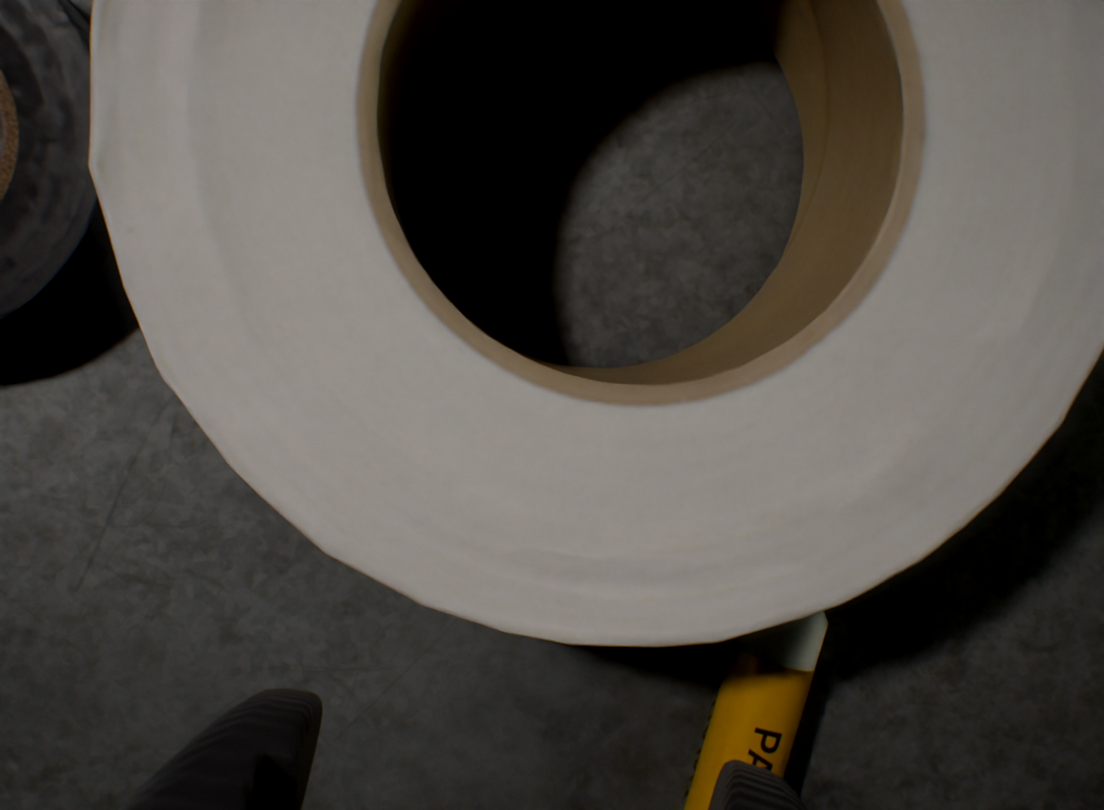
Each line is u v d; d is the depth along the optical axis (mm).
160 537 224
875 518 179
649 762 235
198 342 169
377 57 168
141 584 224
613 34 224
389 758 230
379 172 170
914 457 179
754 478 178
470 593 175
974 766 240
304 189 169
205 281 169
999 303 179
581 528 176
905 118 176
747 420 177
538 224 225
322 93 168
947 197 177
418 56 217
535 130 224
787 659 218
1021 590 238
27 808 225
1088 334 180
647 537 177
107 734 226
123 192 167
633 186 226
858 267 177
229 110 167
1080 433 237
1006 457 180
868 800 239
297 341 170
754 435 177
